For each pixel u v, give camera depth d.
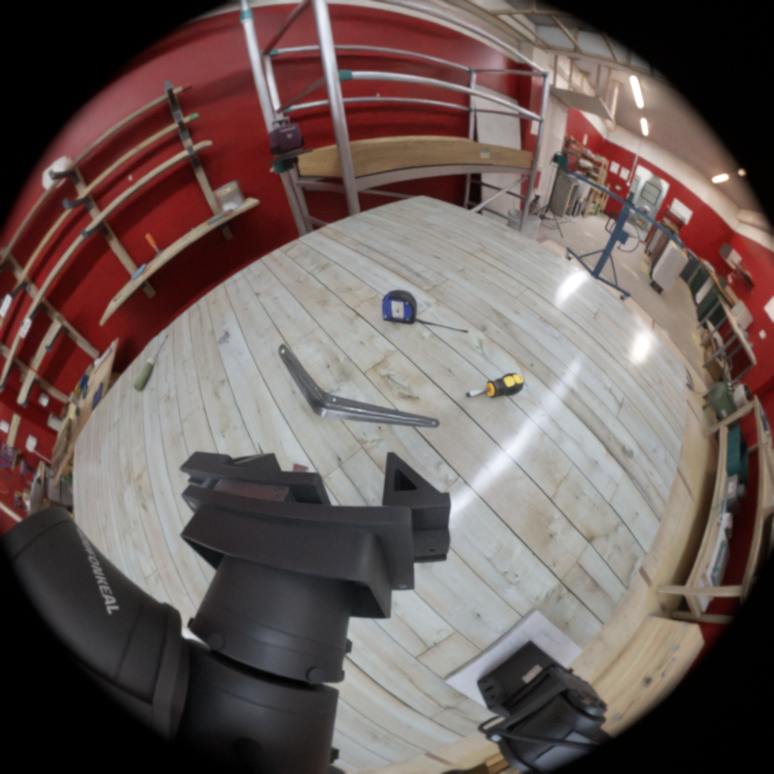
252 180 0.918
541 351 0.378
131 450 0.335
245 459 0.120
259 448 0.331
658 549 0.595
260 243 1.293
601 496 0.243
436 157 0.809
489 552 0.238
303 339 0.430
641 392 0.312
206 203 0.839
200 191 0.755
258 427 0.348
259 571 0.053
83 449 0.338
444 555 0.107
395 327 0.425
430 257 0.538
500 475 0.287
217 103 0.368
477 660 0.149
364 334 0.422
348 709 0.112
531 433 0.310
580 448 0.286
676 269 1.322
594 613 0.147
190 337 0.486
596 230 2.755
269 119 0.390
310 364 0.399
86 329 0.642
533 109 0.996
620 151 1.778
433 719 0.094
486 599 0.205
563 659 0.112
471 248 0.558
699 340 1.364
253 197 1.012
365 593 0.088
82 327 0.607
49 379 0.451
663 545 0.590
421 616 0.203
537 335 0.397
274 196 1.094
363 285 0.495
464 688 0.122
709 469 0.657
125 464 0.317
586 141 1.798
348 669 0.160
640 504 0.215
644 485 0.228
